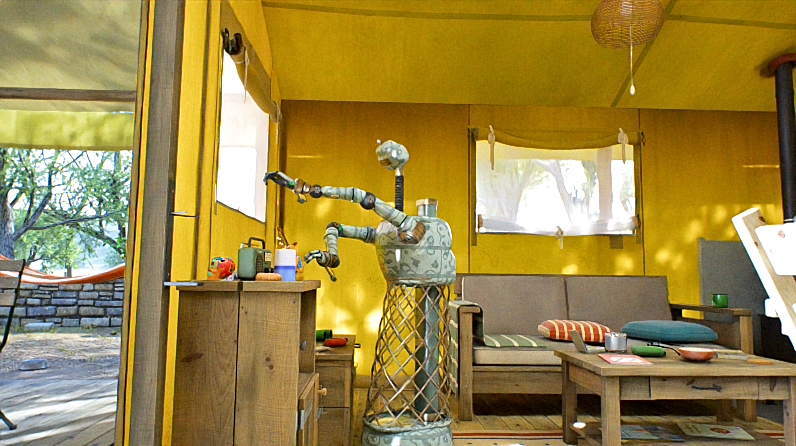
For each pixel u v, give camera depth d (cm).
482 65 372.3
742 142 413.8
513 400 353.9
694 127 413.4
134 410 153.5
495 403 344.9
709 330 325.6
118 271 381.6
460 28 342.7
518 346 310.6
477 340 330.3
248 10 298.0
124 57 396.1
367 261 393.8
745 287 382.7
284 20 340.5
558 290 375.7
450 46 355.9
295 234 393.3
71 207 1448.9
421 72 377.5
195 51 213.1
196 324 176.4
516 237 399.9
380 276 392.9
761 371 220.9
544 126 409.1
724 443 229.5
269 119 356.3
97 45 385.3
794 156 359.2
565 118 410.1
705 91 396.8
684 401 357.1
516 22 339.0
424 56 363.5
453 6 328.0
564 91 396.8
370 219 397.0
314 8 331.1
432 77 382.1
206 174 229.3
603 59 368.8
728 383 223.2
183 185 203.3
